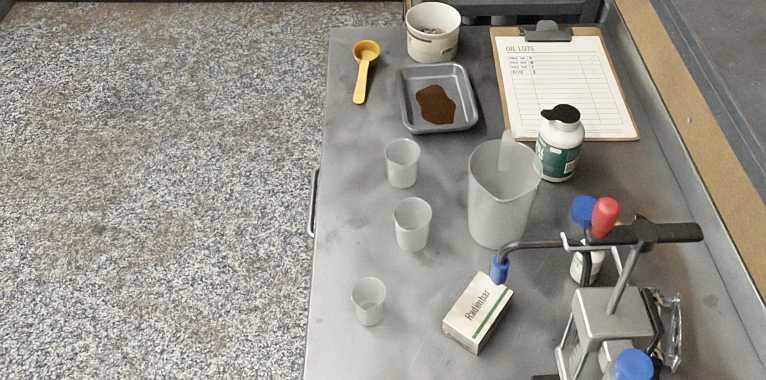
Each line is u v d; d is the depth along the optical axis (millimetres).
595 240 484
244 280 1857
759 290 812
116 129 2261
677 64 1011
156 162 2161
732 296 867
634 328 566
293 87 2461
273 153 2212
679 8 638
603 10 1428
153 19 2724
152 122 2293
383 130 1068
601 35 1285
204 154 2195
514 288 865
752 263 824
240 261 1901
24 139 2210
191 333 1738
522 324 829
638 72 1154
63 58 2517
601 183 1007
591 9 1422
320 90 2456
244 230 1980
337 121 1078
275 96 2419
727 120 549
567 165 974
